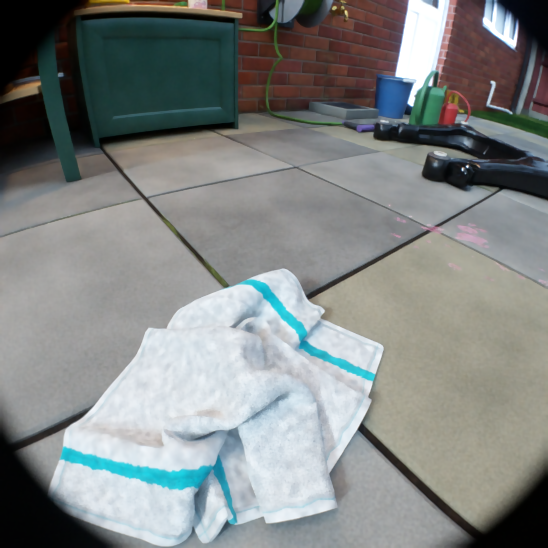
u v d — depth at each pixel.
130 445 0.205
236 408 0.220
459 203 0.758
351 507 0.211
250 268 0.455
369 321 0.381
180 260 0.459
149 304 0.376
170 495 0.183
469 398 0.295
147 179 0.731
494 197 0.826
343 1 1.614
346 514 0.206
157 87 0.995
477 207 0.743
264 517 0.193
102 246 0.475
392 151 1.156
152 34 0.887
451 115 1.836
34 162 0.823
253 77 1.595
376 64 2.151
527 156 0.906
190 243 0.507
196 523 0.190
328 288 0.440
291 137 1.216
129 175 0.751
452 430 0.265
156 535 0.176
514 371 0.324
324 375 0.282
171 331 0.296
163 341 0.296
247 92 1.620
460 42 2.730
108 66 0.860
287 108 1.848
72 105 1.118
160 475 0.190
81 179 0.717
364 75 2.127
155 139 1.071
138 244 0.487
